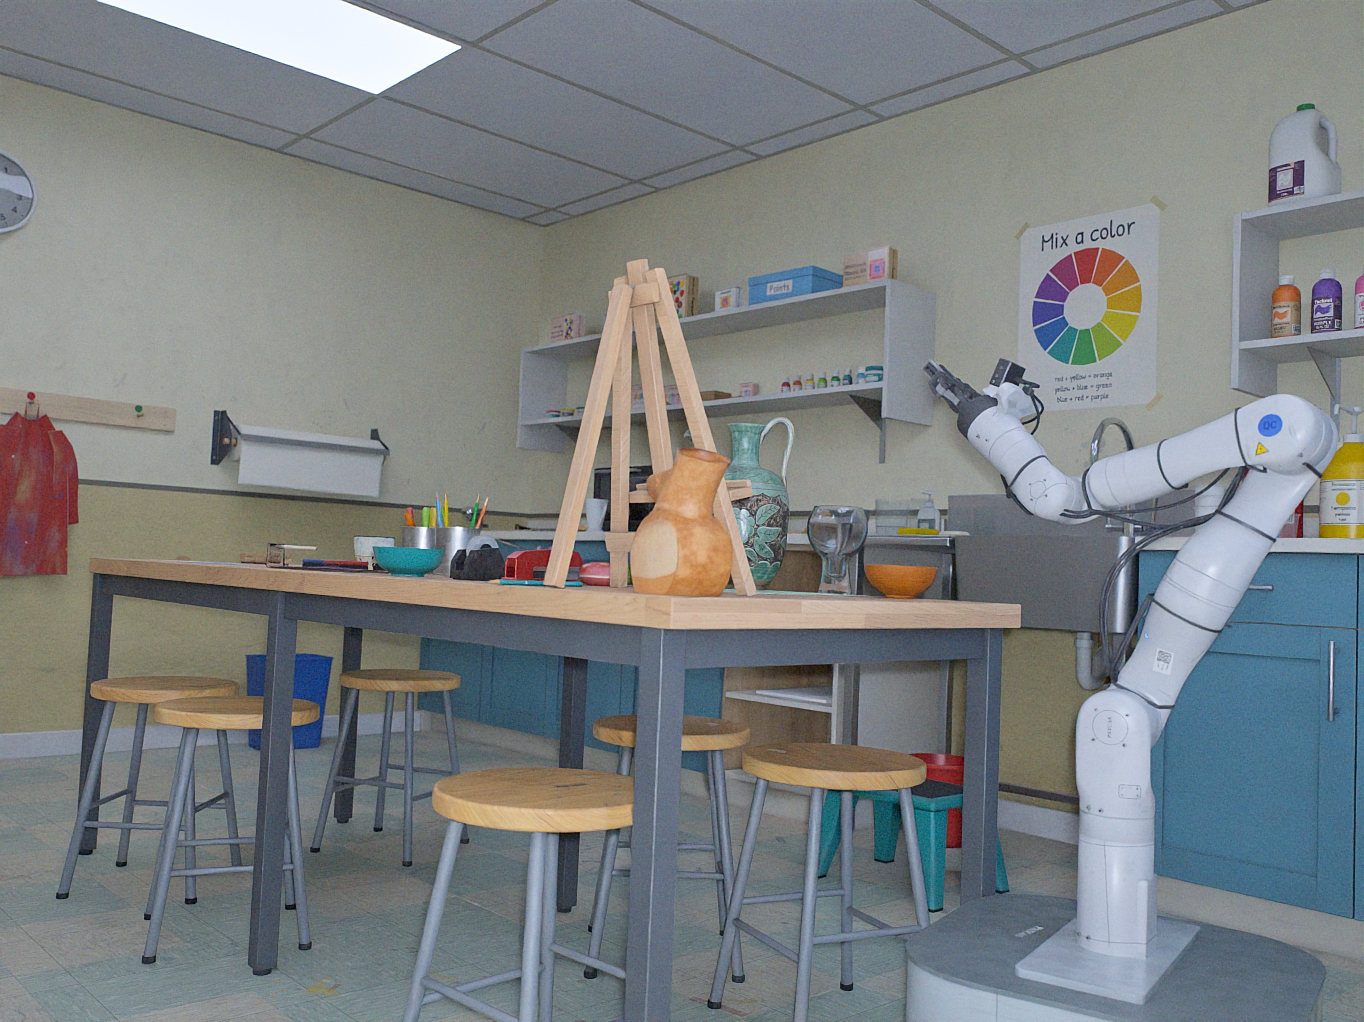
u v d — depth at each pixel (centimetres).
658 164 483.2
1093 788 151.0
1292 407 140.7
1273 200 304.8
